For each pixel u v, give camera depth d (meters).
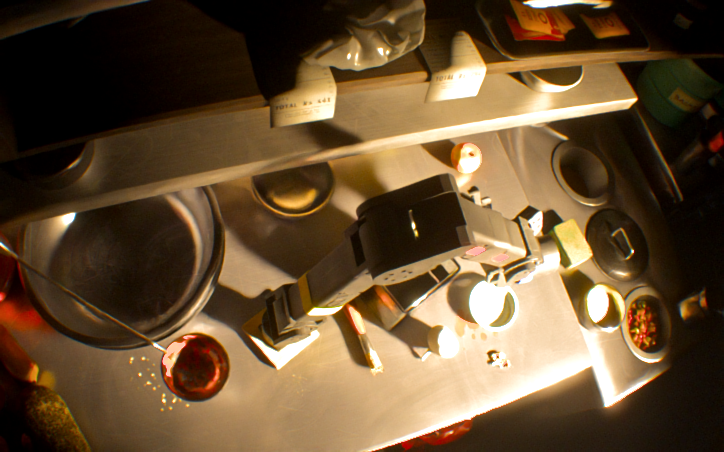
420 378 0.887
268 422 0.818
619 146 1.276
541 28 0.583
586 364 0.937
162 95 0.499
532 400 1.453
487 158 1.114
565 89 0.654
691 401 1.788
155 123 0.494
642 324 1.069
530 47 0.604
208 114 0.509
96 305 0.823
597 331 1.019
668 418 1.746
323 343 0.892
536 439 1.669
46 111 0.472
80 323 0.773
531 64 0.598
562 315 0.976
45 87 0.485
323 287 0.666
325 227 0.989
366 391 0.865
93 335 0.745
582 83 0.714
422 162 1.085
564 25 0.604
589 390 1.016
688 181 1.231
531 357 0.930
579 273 1.091
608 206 1.184
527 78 0.656
